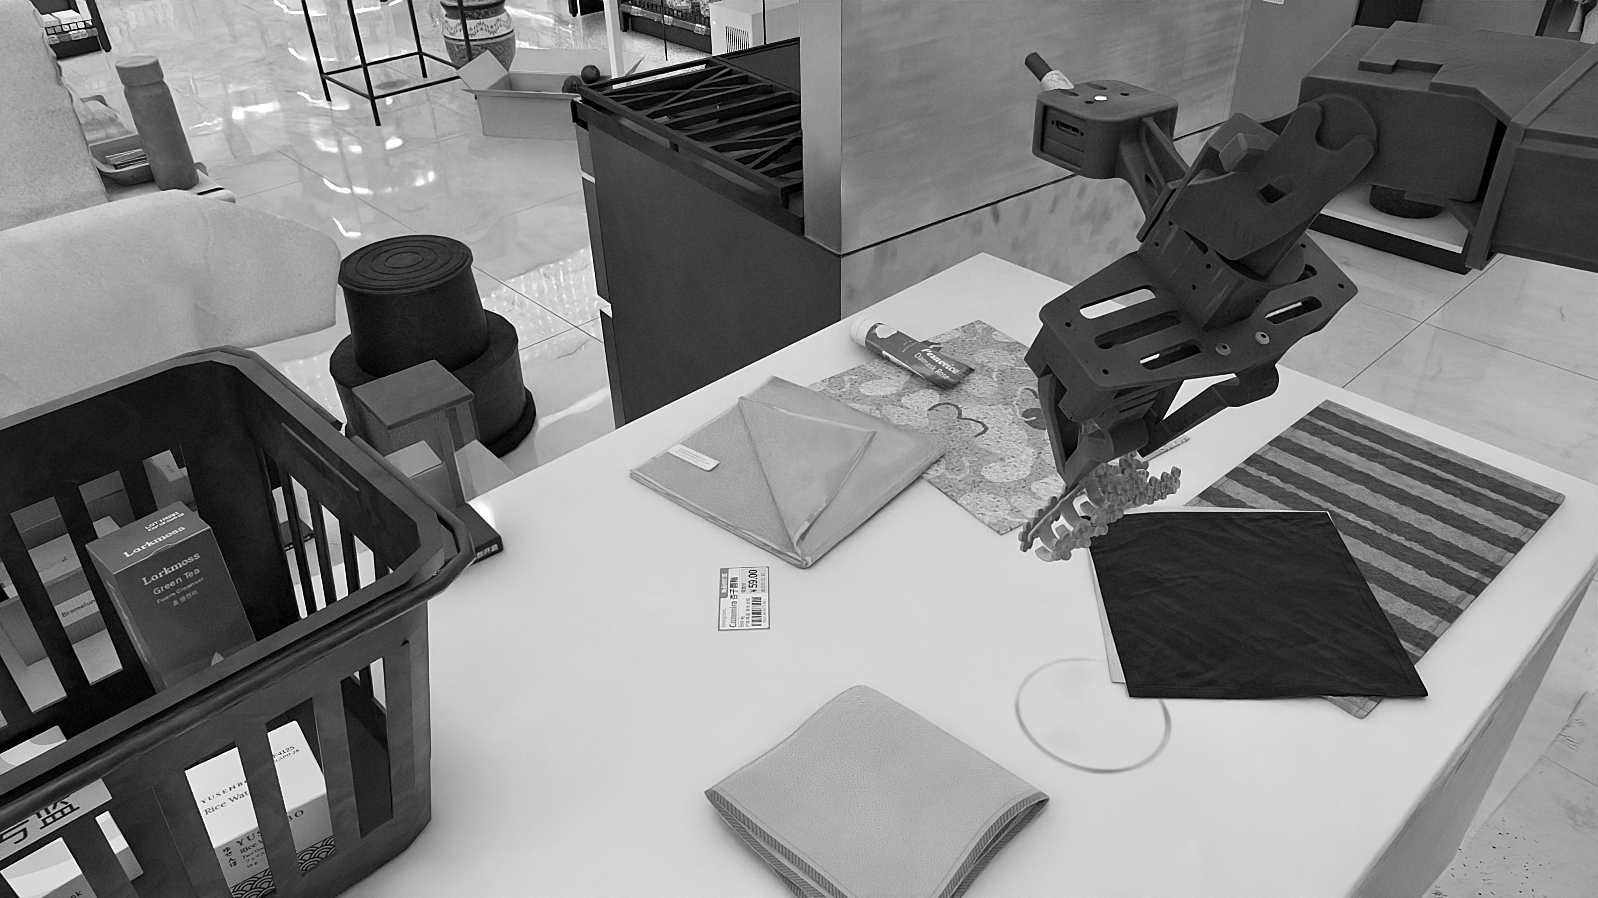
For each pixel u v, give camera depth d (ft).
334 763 1.960
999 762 2.401
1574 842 2.068
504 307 10.521
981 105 4.623
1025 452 3.313
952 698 2.551
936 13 4.261
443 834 2.281
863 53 4.138
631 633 2.741
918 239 4.754
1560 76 1.095
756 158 5.043
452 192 12.839
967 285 4.213
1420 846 2.856
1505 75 1.119
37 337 5.896
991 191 4.894
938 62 4.377
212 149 14.148
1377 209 11.140
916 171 4.569
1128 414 1.518
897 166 4.493
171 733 1.591
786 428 3.378
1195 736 2.448
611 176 5.920
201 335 6.467
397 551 2.045
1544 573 2.853
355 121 14.912
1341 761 2.386
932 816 2.220
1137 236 1.538
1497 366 9.320
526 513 3.136
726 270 5.298
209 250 6.324
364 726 2.499
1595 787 2.166
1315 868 2.178
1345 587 2.793
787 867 2.159
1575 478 3.173
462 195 12.761
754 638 2.719
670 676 2.623
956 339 3.866
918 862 2.149
